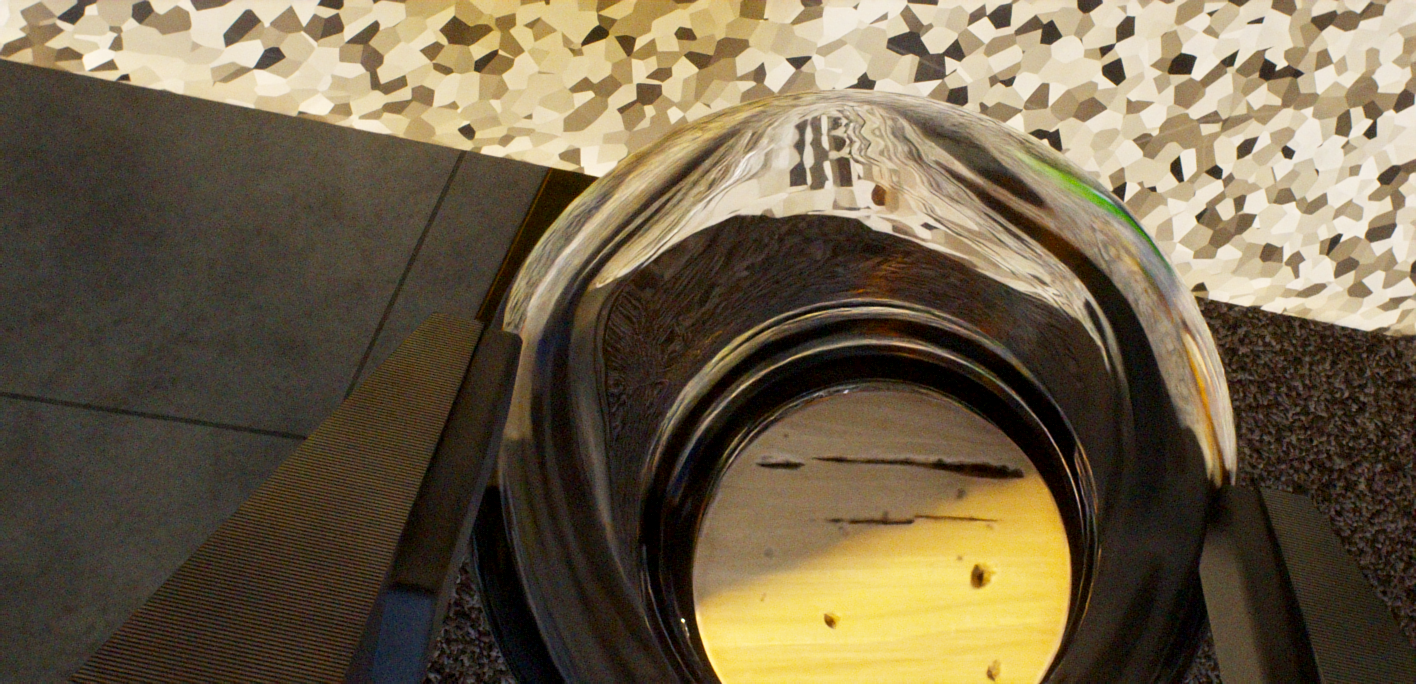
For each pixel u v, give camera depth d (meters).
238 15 0.257
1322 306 0.323
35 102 1.350
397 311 1.484
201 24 0.256
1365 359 1.737
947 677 0.134
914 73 0.285
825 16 0.278
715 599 0.134
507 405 0.161
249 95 0.264
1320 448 1.768
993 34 0.285
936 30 0.283
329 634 0.123
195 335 1.452
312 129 1.407
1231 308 1.682
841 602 0.134
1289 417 1.743
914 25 0.281
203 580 0.125
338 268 1.457
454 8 0.264
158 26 0.255
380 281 1.470
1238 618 0.152
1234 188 0.307
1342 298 0.322
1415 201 0.316
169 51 0.257
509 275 1.491
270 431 1.501
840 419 0.134
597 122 0.276
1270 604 0.150
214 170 1.402
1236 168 0.305
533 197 1.471
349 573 0.129
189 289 1.436
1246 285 0.317
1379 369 1.744
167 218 1.408
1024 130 0.293
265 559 0.128
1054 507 0.134
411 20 0.263
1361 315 0.325
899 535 0.134
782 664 0.134
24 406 1.443
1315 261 0.317
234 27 0.258
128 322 1.435
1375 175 0.312
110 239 1.405
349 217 1.442
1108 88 0.294
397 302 1.481
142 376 1.456
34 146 1.362
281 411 1.496
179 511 1.511
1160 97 0.297
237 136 1.395
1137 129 0.298
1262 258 0.314
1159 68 0.294
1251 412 1.730
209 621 0.122
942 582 0.134
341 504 0.136
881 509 0.134
